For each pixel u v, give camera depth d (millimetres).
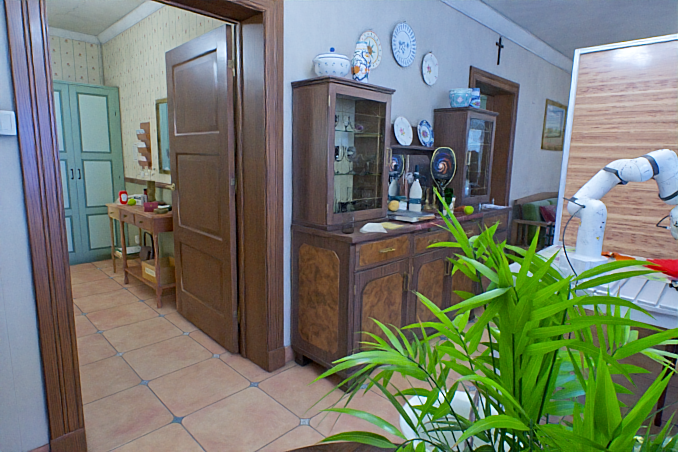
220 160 2470
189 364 2472
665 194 1397
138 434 1847
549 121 5447
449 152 2981
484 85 4019
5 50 1379
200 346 2707
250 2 2008
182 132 2881
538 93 5040
